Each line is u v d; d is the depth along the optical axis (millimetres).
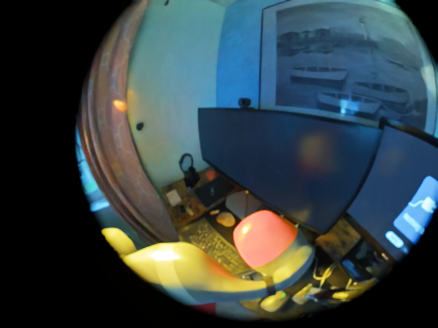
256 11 399
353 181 166
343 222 253
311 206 245
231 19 534
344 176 182
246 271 149
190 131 727
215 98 853
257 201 536
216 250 224
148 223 276
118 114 182
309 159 239
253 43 502
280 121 277
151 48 264
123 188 193
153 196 391
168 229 442
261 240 113
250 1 377
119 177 184
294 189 279
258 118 324
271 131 301
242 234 126
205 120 545
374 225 105
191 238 242
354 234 178
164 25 234
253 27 461
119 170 195
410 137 68
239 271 151
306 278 109
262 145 332
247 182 419
